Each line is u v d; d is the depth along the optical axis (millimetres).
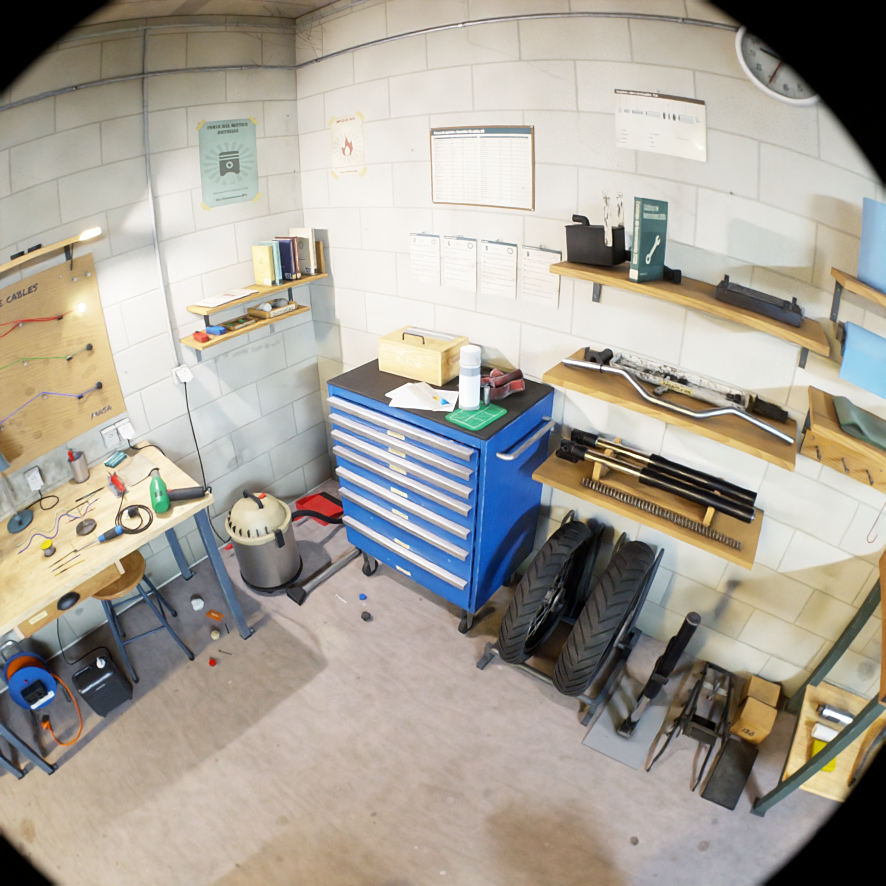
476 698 1804
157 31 1196
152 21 1146
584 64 1103
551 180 1417
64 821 1150
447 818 1375
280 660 1976
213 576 2395
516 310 1759
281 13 1497
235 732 1662
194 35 1330
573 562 1911
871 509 1070
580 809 1345
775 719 1450
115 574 1455
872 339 837
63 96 1075
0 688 1591
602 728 1616
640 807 1301
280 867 1193
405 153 1714
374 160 1821
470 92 1405
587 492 1536
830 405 1009
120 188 1486
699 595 1712
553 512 2063
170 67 1351
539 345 1764
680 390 1331
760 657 1582
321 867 1207
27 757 1218
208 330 1991
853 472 1079
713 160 1027
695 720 1501
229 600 1918
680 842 1131
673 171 1134
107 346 1708
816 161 786
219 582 1872
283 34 1628
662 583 1820
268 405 2522
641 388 1294
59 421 1633
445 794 1458
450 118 1514
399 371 1871
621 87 1079
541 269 1607
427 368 1784
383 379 1853
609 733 1592
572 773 1477
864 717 746
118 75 1202
